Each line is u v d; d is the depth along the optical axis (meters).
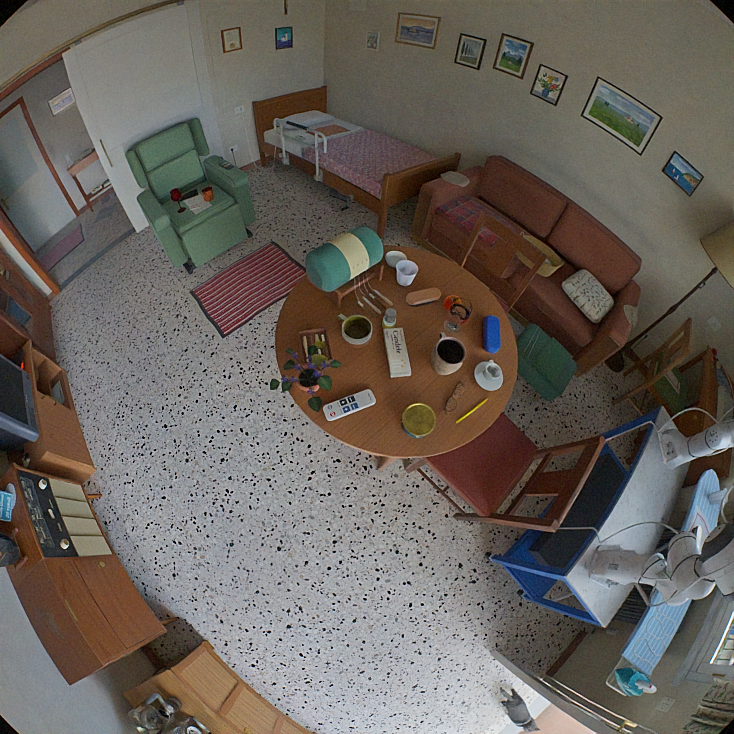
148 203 1.647
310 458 1.624
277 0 1.256
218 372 1.799
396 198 2.138
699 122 0.577
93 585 0.749
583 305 1.598
